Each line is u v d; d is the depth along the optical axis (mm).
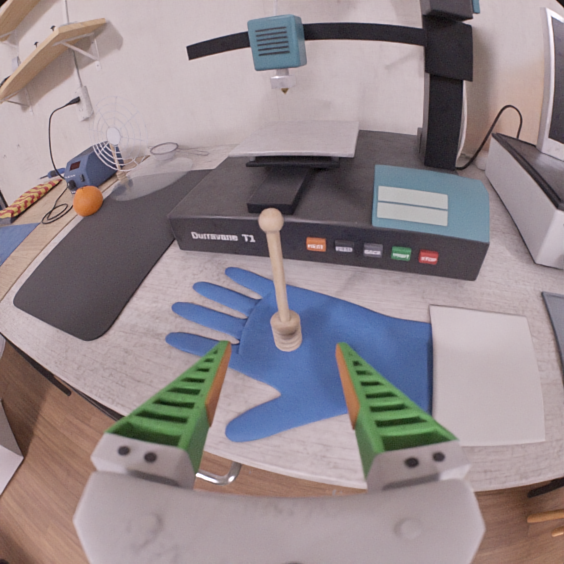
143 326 249
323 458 158
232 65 452
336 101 465
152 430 87
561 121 222
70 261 344
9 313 291
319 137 295
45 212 539
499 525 466
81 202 409
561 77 171
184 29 398
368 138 374
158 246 330
